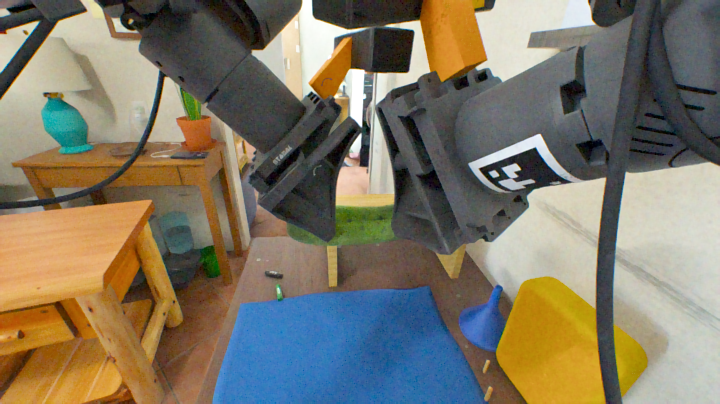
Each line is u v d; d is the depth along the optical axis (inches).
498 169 5.11
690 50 2.93
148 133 8.52
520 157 4.68
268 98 8.05
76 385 38.38
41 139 57.16
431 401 16.38
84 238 35.79
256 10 7.78
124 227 38.29
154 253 46.40
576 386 13.17
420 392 16.82
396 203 8.33
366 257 28.12
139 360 37.26
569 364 13.40
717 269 11.42
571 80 3.90
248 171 80.60
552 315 14.05
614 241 3.30
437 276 25.96
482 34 27.38
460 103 5.87
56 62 44.12
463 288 24.69
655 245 13.53
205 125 53.38
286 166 9.16
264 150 8.88
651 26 2.87
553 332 14.09
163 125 58.71
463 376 17.72
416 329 20.74
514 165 4.85
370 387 16.98
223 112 8.00
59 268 30.79
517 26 22.54
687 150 3.33
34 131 56.34
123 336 34.60
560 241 18.96
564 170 4.40
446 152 5.45
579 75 3.95
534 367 15.46
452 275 25.56
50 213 40.92
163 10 6.54
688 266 12.33
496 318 19.52
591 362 12.37
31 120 55.39
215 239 57.68
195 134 53.11
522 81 4.64
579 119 3.84
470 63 5.55
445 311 22.36
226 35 7.43
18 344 30.68
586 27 14.31
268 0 7.97
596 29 13.80
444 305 22.91
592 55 3.74
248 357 18.41
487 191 5.86
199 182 51.72
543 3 19.88
